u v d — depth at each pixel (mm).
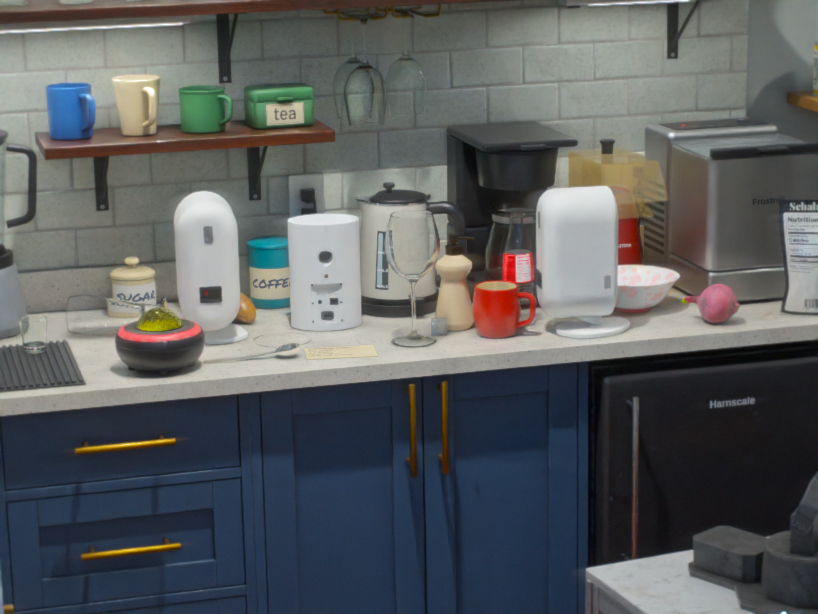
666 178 3929
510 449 3593
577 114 4072
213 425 3426
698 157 3772
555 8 4009
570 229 3548
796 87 4198
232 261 3546
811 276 3697
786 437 3698
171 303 3912
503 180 3767
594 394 3645
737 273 3788
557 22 4018
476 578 3634
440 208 3778
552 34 4019
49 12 3529
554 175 3812
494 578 3643
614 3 3850
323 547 3540
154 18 3621
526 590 3666
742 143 3933
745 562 2944
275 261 3823
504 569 3644
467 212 3909
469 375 3531
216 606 3503
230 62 3854
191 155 3880
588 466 3692
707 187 3746
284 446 3469
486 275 3903
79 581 3426
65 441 3363
